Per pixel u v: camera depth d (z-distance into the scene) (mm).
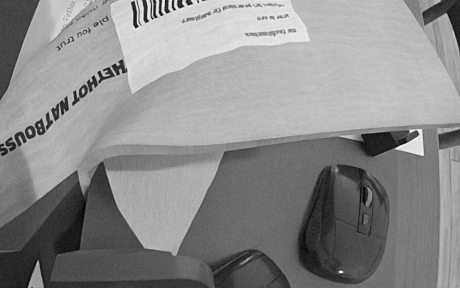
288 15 125
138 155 183
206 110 107
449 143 574
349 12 134
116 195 173
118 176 174
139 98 122
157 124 105
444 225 1304
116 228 84
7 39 238
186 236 264
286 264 284
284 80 113
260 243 281
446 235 1301
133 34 126
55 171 130
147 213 185
